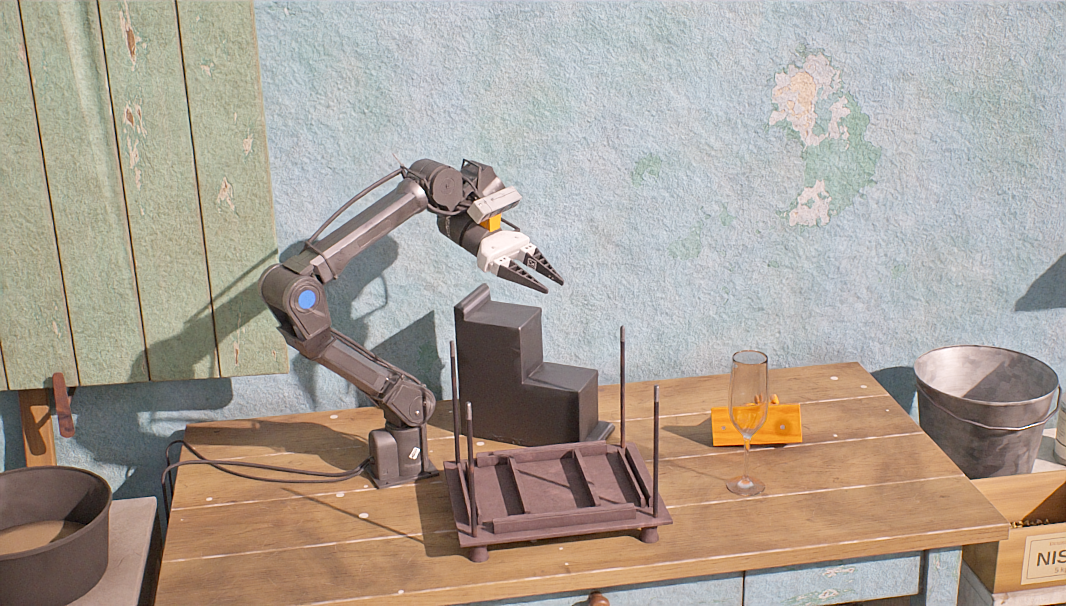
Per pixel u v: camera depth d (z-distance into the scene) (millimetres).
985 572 2086
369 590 1814
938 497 2012
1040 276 2505
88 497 1948
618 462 2045
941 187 2406
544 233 2305
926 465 2104
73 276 2087
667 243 2351
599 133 2260
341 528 1963
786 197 2360
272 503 2034
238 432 2254
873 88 2317
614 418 2276
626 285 2365
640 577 1863
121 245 2077
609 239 2330
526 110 2225
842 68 2295
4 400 2243
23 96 1983
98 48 1970
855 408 2293
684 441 2194
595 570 1849
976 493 2021
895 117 2343
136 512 2050
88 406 2272
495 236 2014
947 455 2310
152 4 1956
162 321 2127
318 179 2206
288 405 2335
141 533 1993
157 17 1963
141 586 1891
